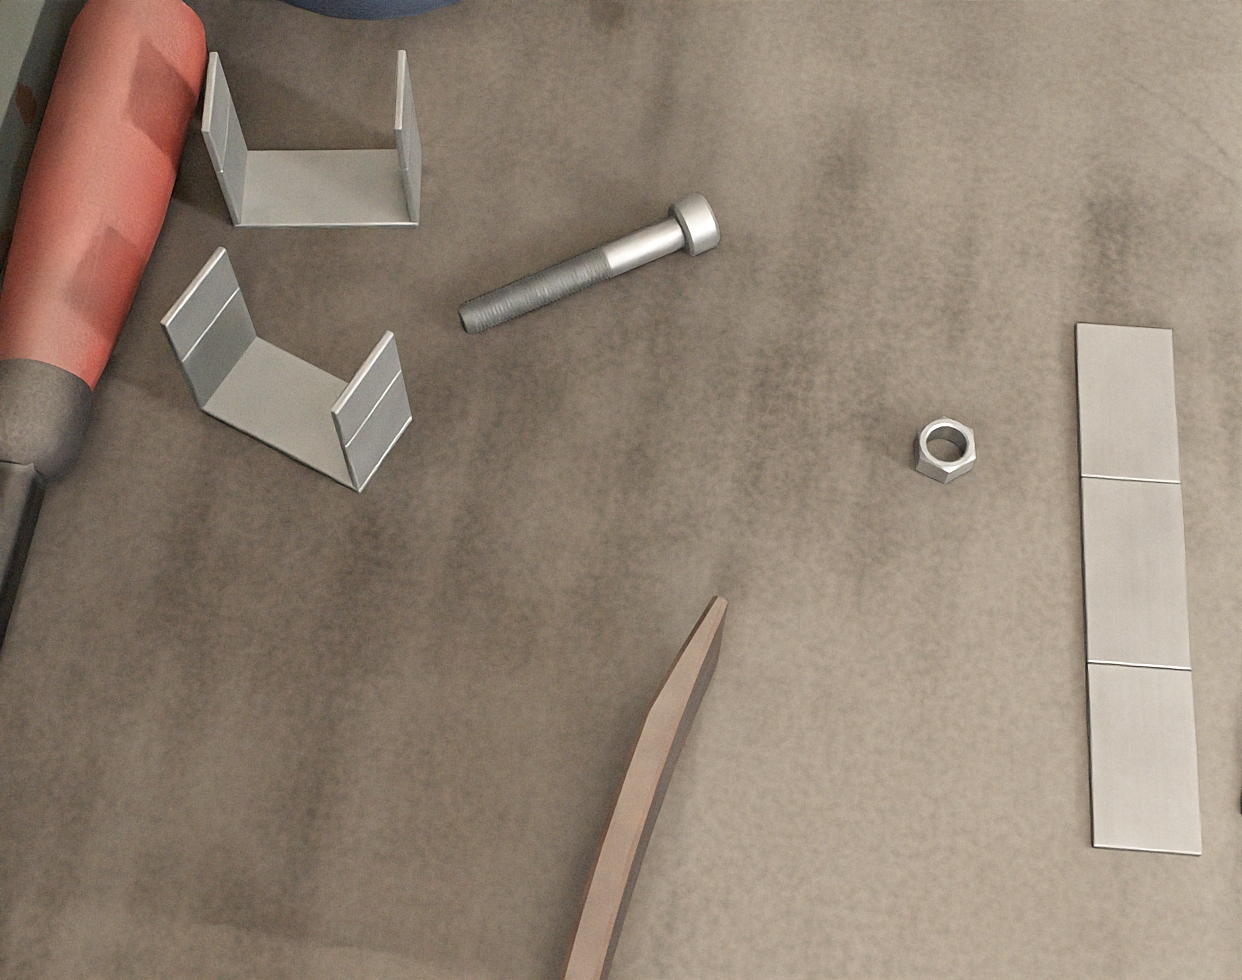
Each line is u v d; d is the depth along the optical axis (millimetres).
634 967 412
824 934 414
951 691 439
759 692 439
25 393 442
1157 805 424
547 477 464
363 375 425
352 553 456
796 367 477
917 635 445
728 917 416
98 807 429
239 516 460
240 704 439
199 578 453
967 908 416
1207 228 494
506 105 514
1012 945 413
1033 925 415
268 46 524
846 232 494
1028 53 519
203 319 447
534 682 441
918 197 499
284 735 436
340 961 413
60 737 436
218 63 467
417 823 426
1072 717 436
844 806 427
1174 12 525
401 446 468
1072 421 469
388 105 514
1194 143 506
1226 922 414
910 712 437
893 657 442
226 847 424
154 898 420
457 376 477
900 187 500
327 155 504
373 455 457
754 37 523
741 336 481
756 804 427
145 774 432
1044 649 443
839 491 462
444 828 426
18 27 481
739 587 451
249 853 424
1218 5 526
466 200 500
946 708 437
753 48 521
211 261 439
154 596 451
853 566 453
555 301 486
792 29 524
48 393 444
